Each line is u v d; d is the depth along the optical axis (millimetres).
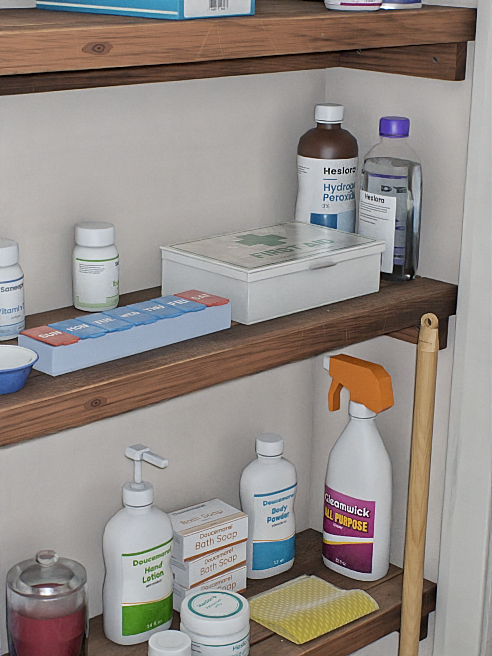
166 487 1605
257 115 1572
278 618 1546
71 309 1422
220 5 1236
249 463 1699
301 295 1427
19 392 1173
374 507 1630
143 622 1501
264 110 1578
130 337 1272
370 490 1625
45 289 1413
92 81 1348
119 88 1421
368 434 1626
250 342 1328
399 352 1637
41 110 1358
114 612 1494
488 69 1450
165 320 1301
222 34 1210
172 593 1532
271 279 1389
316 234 1523
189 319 1325
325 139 1569
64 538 1509
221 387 1632
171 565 1576
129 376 1225
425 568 1673
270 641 1521
